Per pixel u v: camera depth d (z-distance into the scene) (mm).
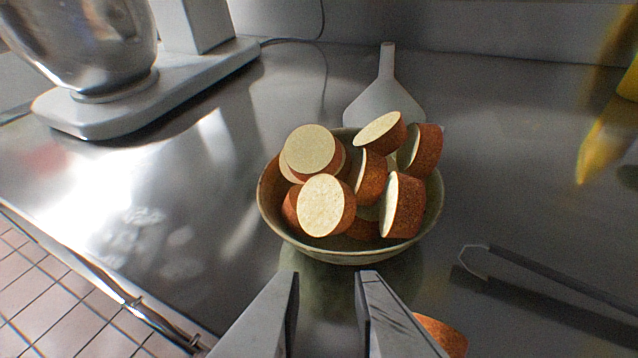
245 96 582
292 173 277
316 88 580
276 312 102
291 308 107
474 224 313
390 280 275
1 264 1479
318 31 768
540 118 441
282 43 795
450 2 596
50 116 503
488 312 247
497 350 226
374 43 718
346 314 256
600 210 312
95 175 435
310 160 259
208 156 445
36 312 1271
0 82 978
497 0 561
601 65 546
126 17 459
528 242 292
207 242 326
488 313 246
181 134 498
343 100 535
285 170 308
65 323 1223
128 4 419
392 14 660
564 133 411
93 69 465
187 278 296
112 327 1193
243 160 430
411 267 283
